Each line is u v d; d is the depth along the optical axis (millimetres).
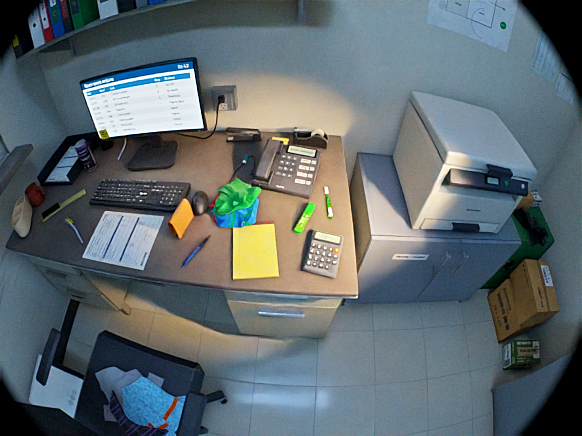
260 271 833
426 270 1179
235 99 1131
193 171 1116
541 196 1315
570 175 1009
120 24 861
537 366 1080
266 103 1183
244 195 962
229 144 1224
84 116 1220
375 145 1303
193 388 823
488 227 990
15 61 733
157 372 838
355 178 1372
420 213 971
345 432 1095
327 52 980
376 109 1154
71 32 632
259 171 1012
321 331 1198
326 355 1365
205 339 1414
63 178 1114
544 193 1281
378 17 835
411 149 1058
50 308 1194
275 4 839
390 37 891
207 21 893
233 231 922
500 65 848
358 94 1110
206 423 1121
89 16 622
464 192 887
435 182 851
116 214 976
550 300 1011
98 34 878
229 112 1226
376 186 1193
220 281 818
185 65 871
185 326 1455
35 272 1097
